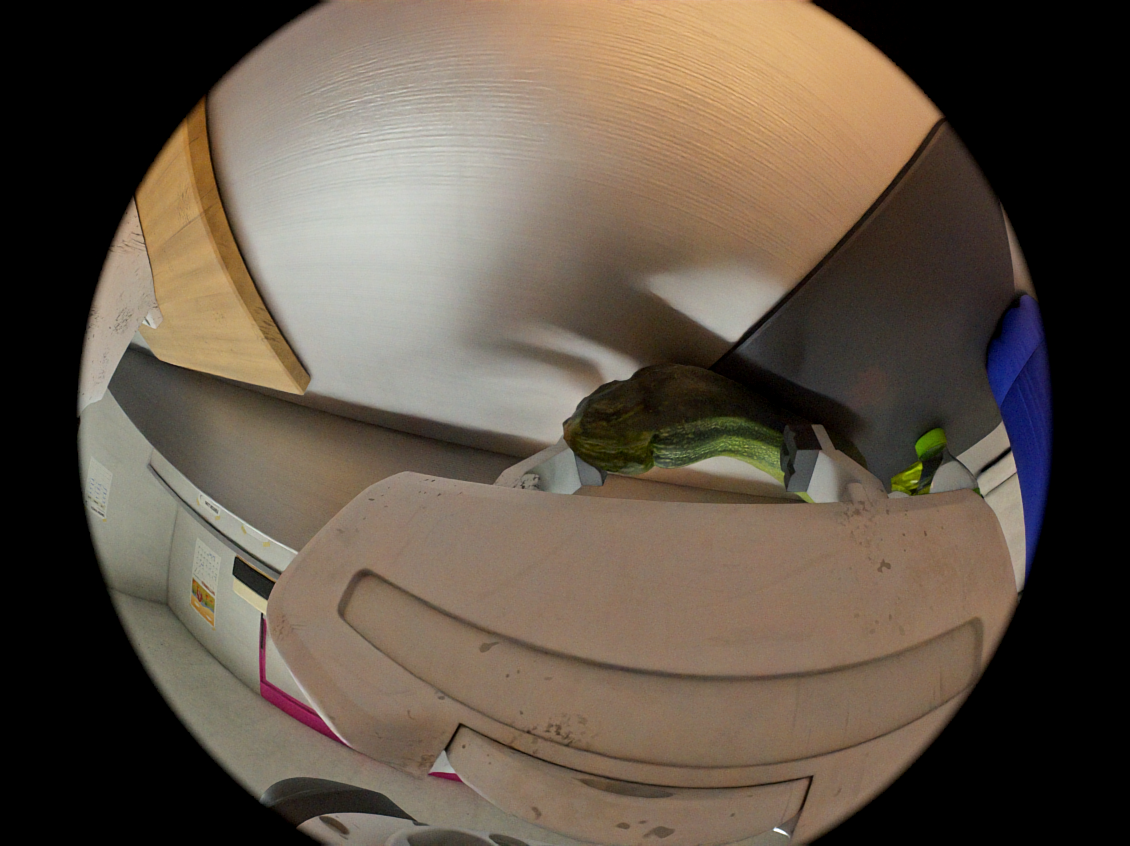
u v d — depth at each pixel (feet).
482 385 0.439
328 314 0.325
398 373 0.433
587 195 0.200
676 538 0.182
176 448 0.388
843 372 0.292
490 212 0.218
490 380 0.427
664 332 0.316
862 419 0.362
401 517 0.252
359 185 0.180
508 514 0.234
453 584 0.184
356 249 0.243
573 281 0.277
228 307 0.242
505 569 0.190
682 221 0.206
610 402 0.278
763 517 0.174
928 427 0.327
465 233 0.236
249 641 2.094
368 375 0.444
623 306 0.295
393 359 0.404
